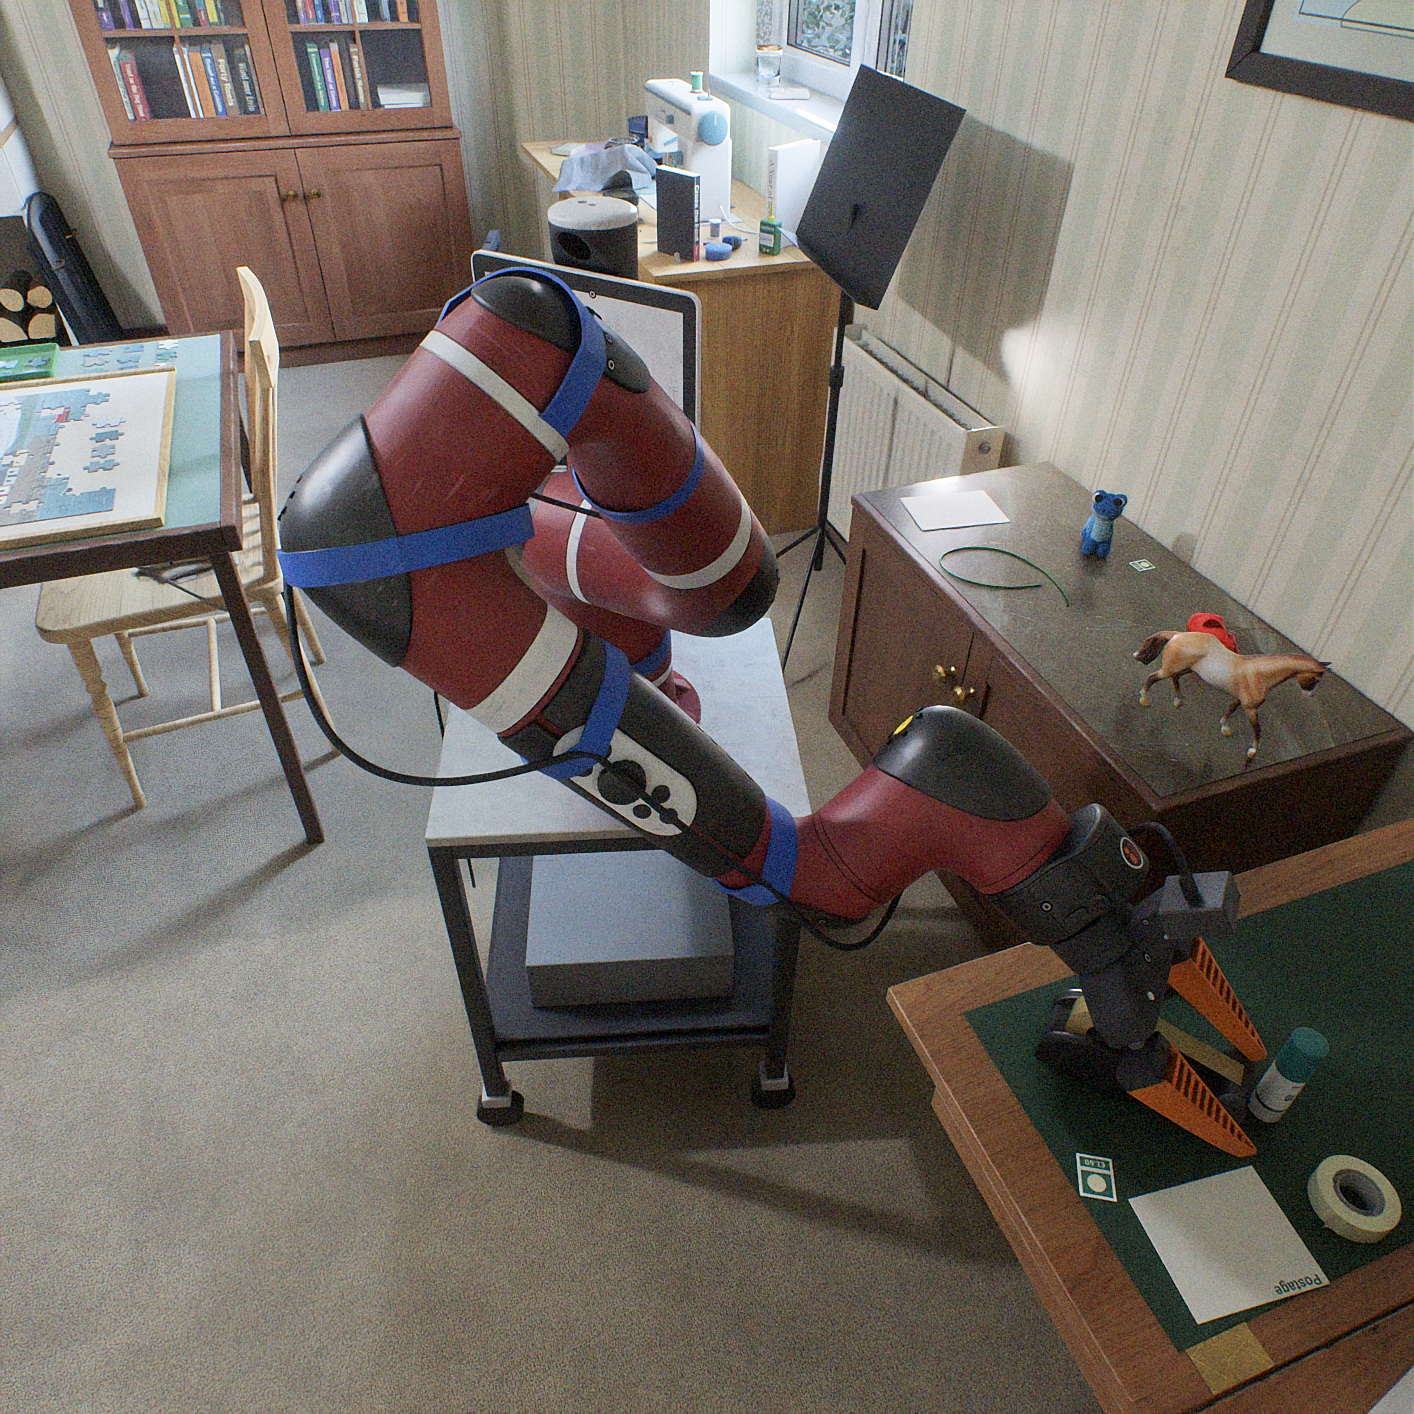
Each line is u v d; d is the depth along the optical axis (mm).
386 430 569
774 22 3092
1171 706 1390
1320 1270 713
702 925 1464
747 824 700
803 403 2700
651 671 1205
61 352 2041
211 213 3412
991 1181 776
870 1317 1364
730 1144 1544
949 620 1617
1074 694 1407
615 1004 1477
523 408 575
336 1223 1447
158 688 2358
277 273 3589
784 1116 1580
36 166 3458
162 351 2053
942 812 696
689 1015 1465
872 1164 1524
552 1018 1458
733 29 3087
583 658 637
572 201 933
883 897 734
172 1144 1532
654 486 714
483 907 1884
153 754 2187
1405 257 1256
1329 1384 660
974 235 2059
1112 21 1610
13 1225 1439
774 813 733
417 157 3521
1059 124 1768
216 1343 1329
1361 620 1418
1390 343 1296
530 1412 1276
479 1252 1420
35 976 1755
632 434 653
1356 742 1340
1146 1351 674
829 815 740
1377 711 1389
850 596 1944
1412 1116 803
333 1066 1634
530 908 1483
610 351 610
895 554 1740
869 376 2335
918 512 1789
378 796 2100
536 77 3813
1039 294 1911
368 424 578
